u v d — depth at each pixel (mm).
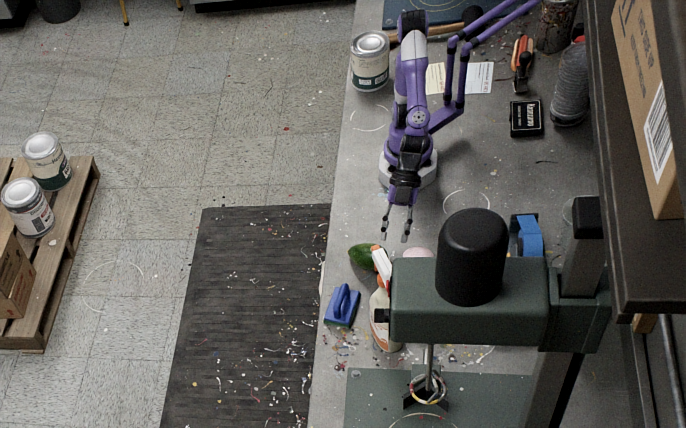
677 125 350
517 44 2263
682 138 343
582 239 1068
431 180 2087
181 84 3941
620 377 1696
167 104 3880
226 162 3572
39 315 3146
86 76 4140
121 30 4293
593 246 1075
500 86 2233
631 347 1659
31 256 3352
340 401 1799
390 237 2027
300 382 2848
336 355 1868
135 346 3110
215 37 4085
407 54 1757
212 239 3318
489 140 2134
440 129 2195
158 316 3169
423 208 2056
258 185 3450
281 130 3608
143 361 3062
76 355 3148
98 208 3586
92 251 3446
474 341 1241
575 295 1164
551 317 1189
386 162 2108
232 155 3588
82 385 3061
